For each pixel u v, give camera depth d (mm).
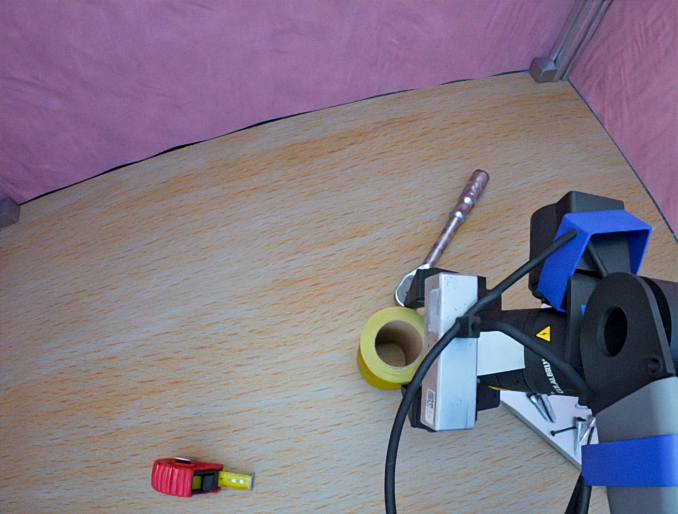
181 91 532
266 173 608
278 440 458
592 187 583
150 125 576
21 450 450
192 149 635
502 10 541
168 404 477
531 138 623
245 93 582
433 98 661
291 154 621
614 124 606
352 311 518
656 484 106
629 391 137
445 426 200
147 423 467
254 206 585
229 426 465
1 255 573
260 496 432
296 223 572
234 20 461
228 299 530
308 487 435
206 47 481
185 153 632
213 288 537
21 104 446
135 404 477
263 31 488
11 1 326
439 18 534
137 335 514
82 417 470
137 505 426
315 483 436
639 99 534
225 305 527
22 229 591
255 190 597
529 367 234
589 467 143
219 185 603
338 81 609
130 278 547
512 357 231
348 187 592
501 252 543
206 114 589
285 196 590
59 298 538
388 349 497
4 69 393
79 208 600
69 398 480
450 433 453
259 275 542
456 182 591
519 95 664
